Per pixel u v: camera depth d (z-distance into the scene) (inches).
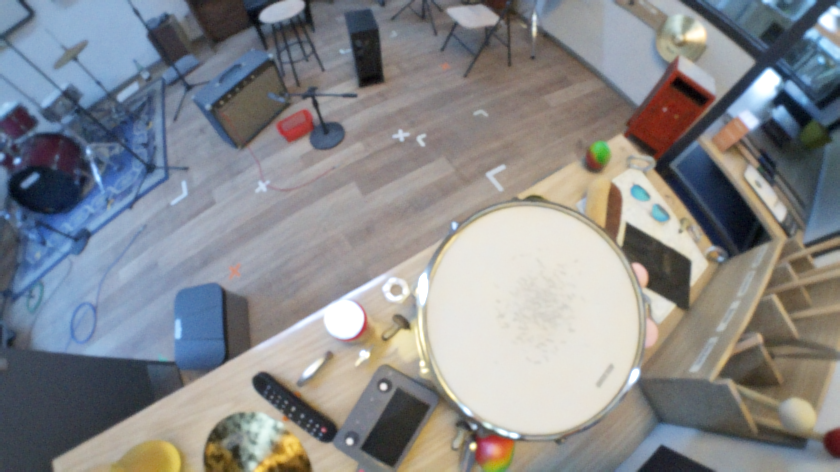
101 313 53.42
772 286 15.36
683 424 15.41
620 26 68.17
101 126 47.55
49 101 51.32
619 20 67.16
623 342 15.19
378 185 67.32
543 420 13.70
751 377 12.70
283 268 59.62
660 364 18.02
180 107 80.84
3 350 17.34
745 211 27.84
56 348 48.47
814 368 9.35
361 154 70.74
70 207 64.89
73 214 64.60
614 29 70.56
